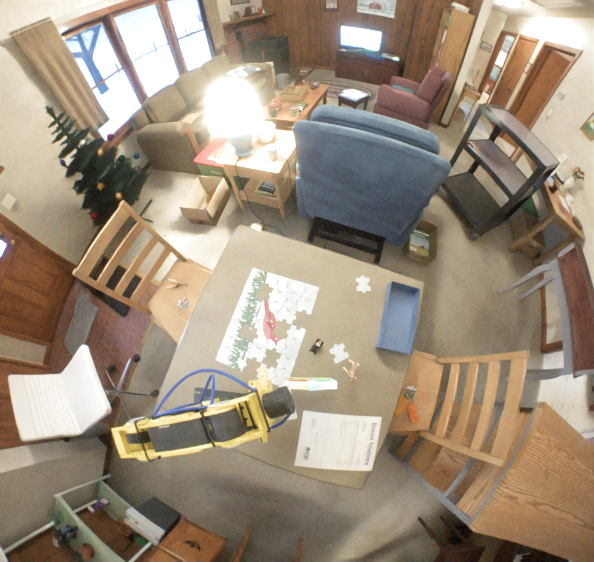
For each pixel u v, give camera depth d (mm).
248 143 1259
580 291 579
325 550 777
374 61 2567
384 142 723
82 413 750
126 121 1695
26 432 358
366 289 827
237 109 971
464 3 855
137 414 1240
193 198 1812
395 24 1944
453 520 743
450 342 1374
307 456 607
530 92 1384
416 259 1618
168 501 944
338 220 1485
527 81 1287
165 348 1449
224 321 806
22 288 1025
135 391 1313
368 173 904
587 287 523
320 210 1436
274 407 384
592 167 652
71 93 810
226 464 1124
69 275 1632
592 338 439
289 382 549
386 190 969
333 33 2528
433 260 1631
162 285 1157
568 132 854
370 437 621
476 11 731
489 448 676
